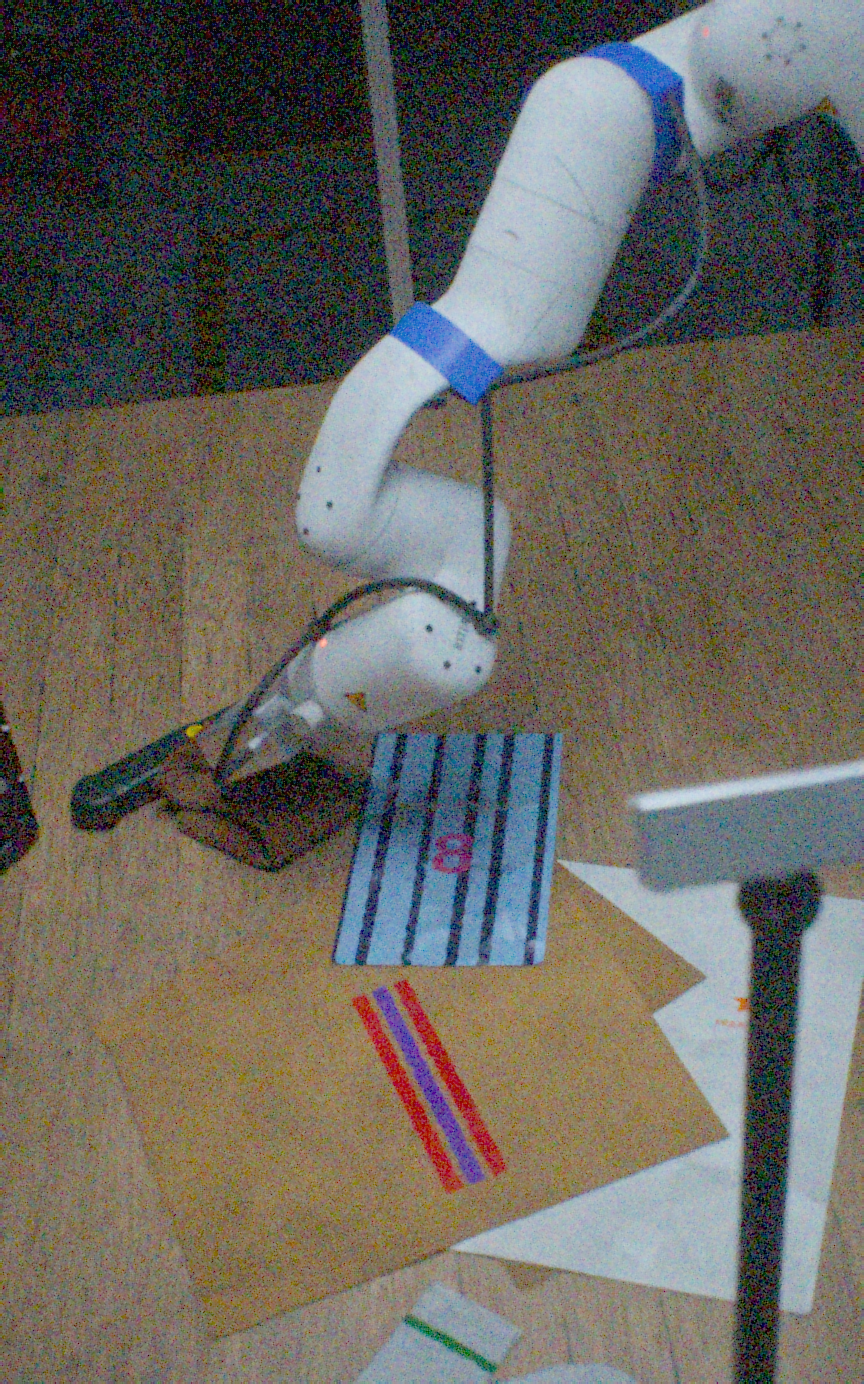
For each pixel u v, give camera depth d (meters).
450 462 1.689
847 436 1.686
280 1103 1.151
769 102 1.087
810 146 4.104
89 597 1.564
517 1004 1.198
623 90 1.095
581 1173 1.098
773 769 1.358
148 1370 1.022
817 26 1.054
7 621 1.545
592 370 1.797
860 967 1.208
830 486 1.627
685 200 4.064
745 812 0.565
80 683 1.478
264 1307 1.045
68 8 3.914
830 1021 1.176
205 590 1.562
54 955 1.259
